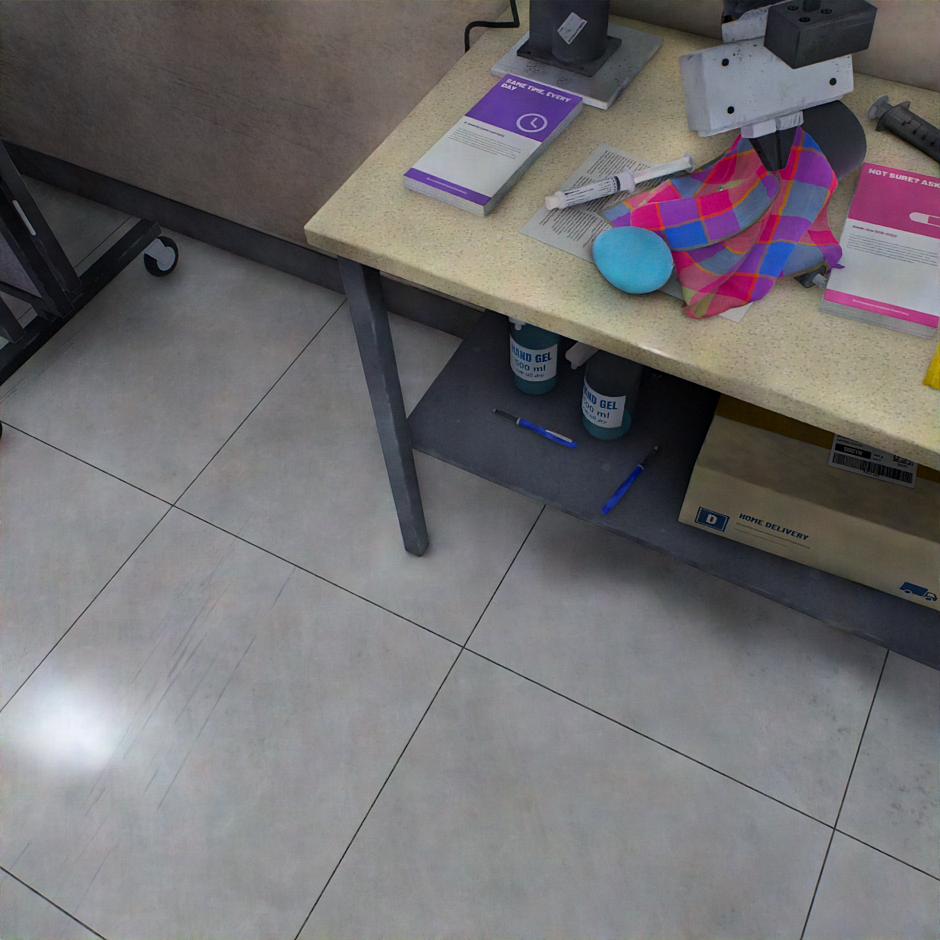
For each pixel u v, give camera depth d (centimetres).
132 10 152.3
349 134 150.2
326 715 137.2
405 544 150.5
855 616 111.3
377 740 134.7
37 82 182.5
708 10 104.9
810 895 120.8
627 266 79.2
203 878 124.8
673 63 104.1
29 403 174.4
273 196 173.8
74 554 154.9
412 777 131.5
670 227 85.9
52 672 142.8
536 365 126.2
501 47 107.3
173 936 120.8
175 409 172.2
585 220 89.3
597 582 148.2
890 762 130.2
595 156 94.9
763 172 81.7
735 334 80.2
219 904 122.8
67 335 184.3
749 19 73.1
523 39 106.3
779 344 79.4
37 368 179.5
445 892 122.6
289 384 174.7
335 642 143.9
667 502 121.6
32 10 165.2
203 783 132.1
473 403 132.4
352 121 147.5
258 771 132.8
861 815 126.3
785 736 132.9
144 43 157.3
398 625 145.2
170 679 141.4
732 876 122.5
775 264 81.4
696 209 85.6
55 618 148.1
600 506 121.6
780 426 110.9
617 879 122.8
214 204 185.8
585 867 123.8
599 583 148.1
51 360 180.6
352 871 124.6
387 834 127.1
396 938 119.7
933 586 107.6
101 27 159.6
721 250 84.6
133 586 151.0
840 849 123.9
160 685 140.9
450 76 104.3
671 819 126.9
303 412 170.7
